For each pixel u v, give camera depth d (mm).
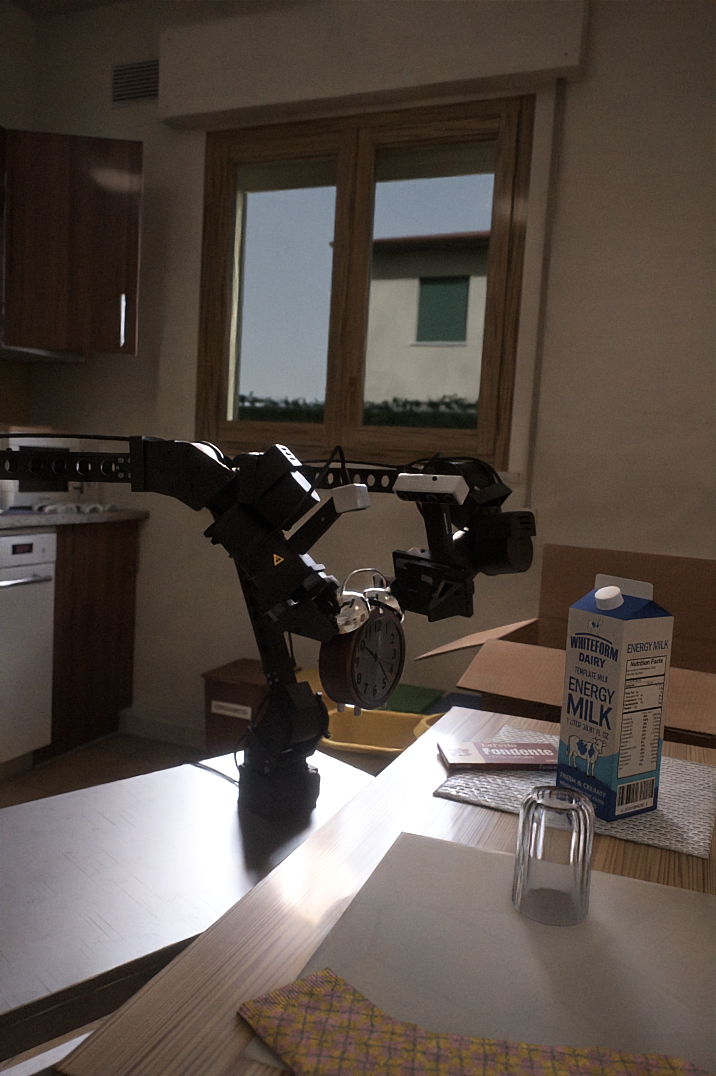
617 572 1812
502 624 2699
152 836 1200
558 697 1407
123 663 3196
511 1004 592
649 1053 537
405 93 2648
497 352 2640
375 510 2844
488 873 784
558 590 1877
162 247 3103
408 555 1001
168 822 1248
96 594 3015
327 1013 560
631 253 2472
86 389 3283
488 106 2608
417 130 2692
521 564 998
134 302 2853
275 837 1219
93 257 2825
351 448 2899
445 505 985
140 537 3230
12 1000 829
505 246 2608
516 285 2611
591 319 2529
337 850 815
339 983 593
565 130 2521
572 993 609
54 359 3163
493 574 1022
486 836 864
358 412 2848
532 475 2601
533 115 2556
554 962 646
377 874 771
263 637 1311
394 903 721
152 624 3236
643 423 2491
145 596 3240
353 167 2772
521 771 1050
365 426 2842
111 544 3067
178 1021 556
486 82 2541
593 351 2533
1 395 3257
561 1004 595
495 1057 526
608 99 2468
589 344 2536
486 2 2489
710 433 2422
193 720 3192
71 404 3317
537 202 2567
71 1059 516
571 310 2550
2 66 3128
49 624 2790
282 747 1257
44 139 2773
